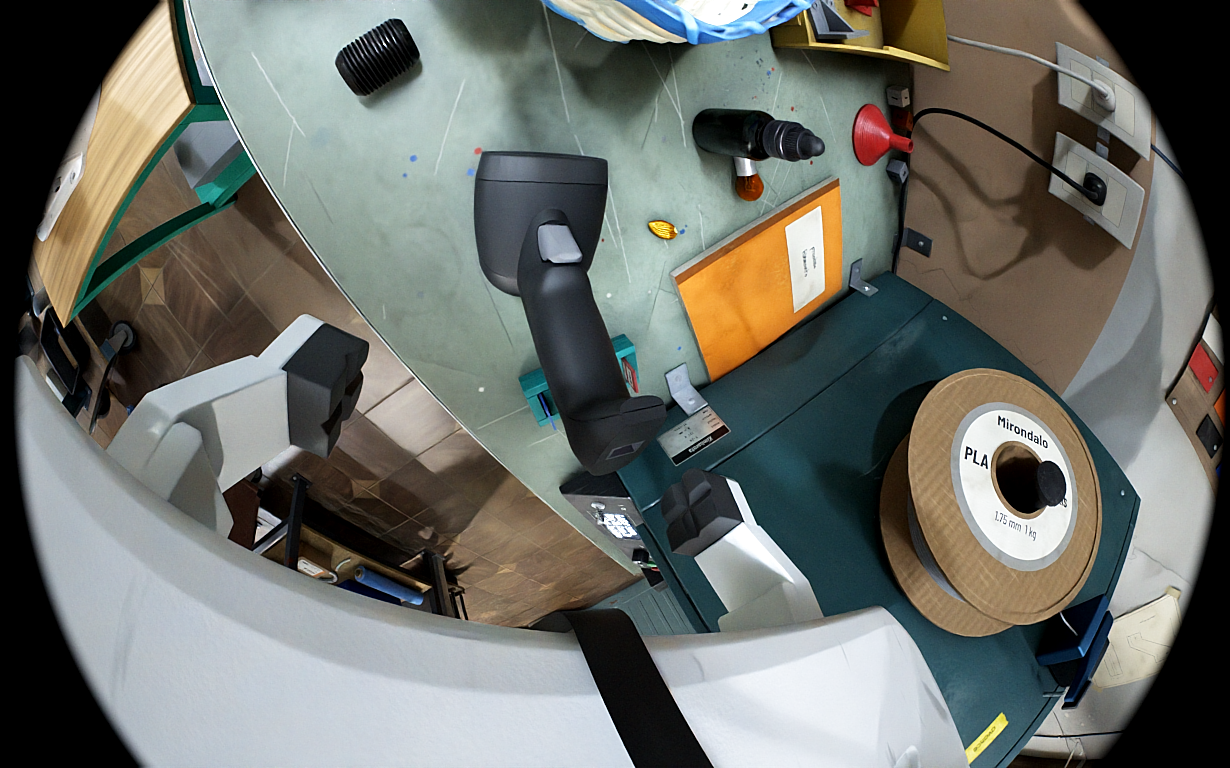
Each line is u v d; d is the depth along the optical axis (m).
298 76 0.087
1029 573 0.106
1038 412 0.156
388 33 0.084
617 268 0.258
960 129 0.216
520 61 0.141
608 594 3.220
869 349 0.333
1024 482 0.154
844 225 0.329
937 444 0.184
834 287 0.373
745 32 0.081
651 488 0.317
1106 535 0.099
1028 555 0.112
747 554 0.080
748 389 0.351
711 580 0.086
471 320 0.233
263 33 0.053
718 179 0.241
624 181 0.217
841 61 0.195
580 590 2.844
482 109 0.152
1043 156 0.132
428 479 1.369
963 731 0.097
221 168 0.334
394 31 0.085
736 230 0.279
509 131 0.167
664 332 0.317
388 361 1.002
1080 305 0.168
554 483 0.384
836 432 0.292
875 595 0.199
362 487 1.233
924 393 0.280
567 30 0.137
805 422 0.309
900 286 0.372
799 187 0.274
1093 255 0.125
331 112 0.112
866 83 0.216
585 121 0.180
